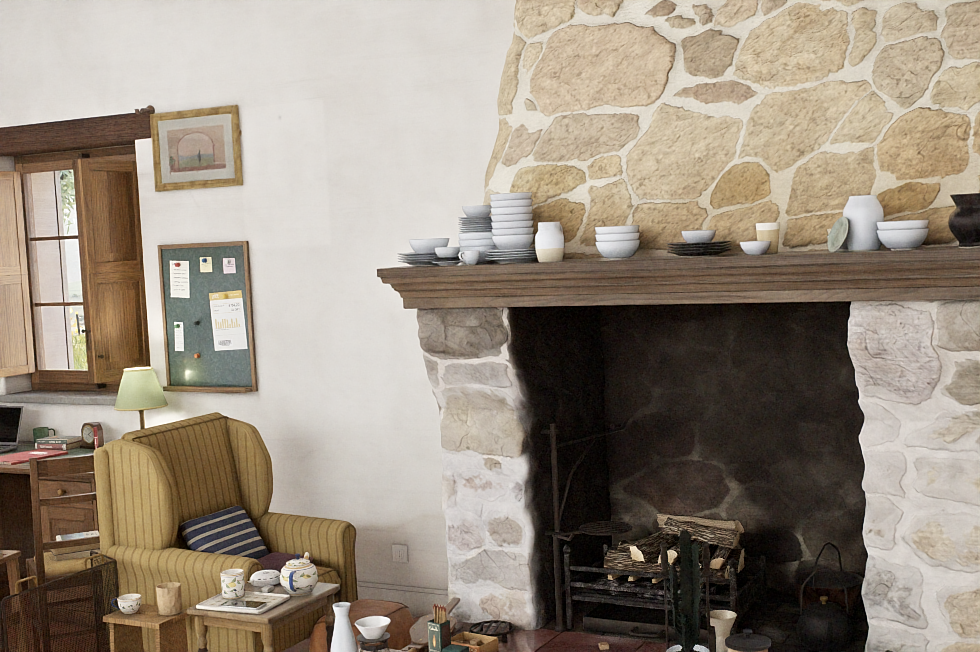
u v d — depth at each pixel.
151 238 6.732
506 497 4.696
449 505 4.798
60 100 6.939
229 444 5.761
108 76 6.766
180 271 6.645
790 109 4.270
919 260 3.710
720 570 4.485
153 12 6.586
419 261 4.578
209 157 6.496
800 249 4.189
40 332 7.499
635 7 4.598
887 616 4.093
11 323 7.254
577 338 5.017
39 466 5.431
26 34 7.009
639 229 4.450
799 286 3.936
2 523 6.818
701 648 4.025
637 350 5.179
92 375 7.216
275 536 5.702
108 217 6.712
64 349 7.745
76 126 6.894
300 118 6.226
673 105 4.471
